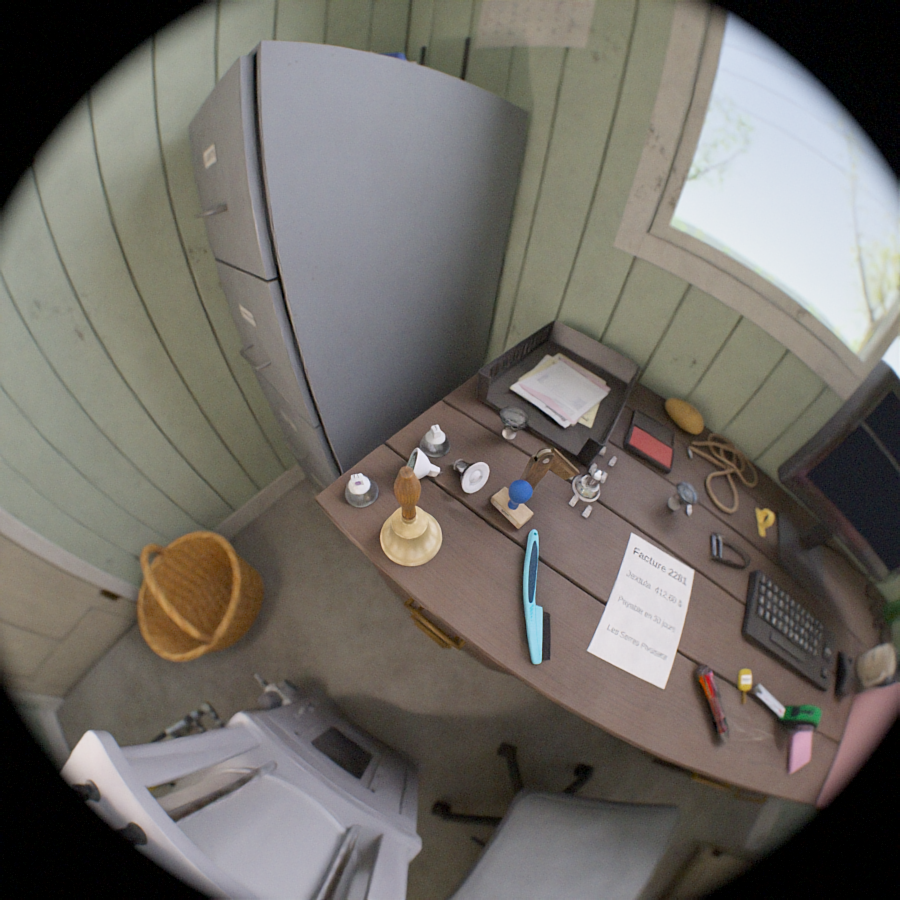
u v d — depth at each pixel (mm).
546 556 378
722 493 476
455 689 789
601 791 523
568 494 446
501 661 288
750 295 386
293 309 365
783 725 167
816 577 330
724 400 557
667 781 500
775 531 421
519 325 848
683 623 313
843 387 300
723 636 294
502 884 163
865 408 186
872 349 226
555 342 731
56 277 180
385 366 612
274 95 140
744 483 493
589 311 682
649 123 296
